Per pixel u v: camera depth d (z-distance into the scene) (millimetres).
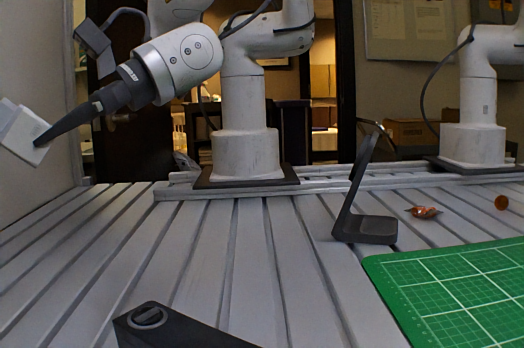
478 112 645
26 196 562
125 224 507
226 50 613
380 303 286
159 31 477
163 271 362
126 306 295
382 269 339
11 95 518
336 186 627
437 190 606
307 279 337
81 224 516
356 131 2196
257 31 589
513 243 360
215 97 3567
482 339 216
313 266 362
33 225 518
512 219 438
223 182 622
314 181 627
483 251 351
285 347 258
